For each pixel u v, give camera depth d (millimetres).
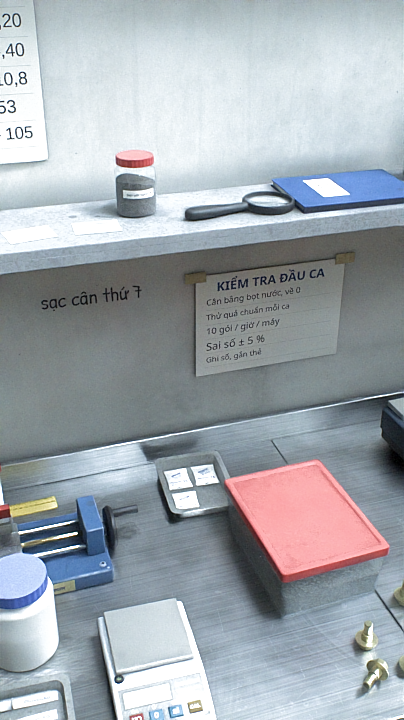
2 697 1152
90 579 1330
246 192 1379
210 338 1552
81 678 1185
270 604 1308
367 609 1300
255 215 1280
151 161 1243
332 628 1266
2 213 1286
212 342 1558
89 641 1243
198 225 1241
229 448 1675
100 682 1179
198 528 1464
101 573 1331
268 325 1580
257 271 1515
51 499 1529
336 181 1393
